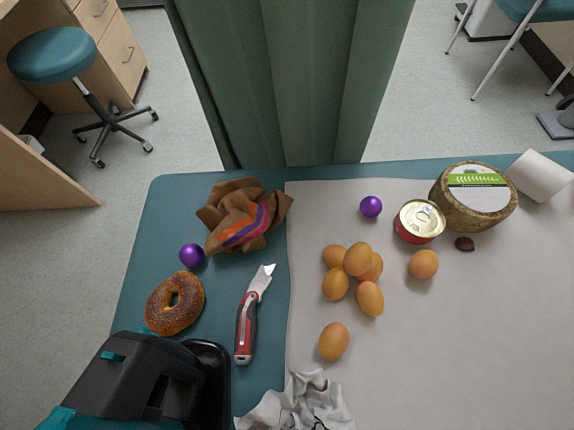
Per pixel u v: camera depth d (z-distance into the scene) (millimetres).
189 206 553
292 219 524
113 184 1452
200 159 1509
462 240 480
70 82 1566
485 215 433
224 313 446
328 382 366
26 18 1272
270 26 446
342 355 407
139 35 2193
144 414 260
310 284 461
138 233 532
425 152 1457
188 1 415
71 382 1003
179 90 1819
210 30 475
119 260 1233
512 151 1432
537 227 492
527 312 424
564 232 485
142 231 531
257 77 601
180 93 1803
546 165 474
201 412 373
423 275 427
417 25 2070
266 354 413
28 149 1021
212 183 579
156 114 1651
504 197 446
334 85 571
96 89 1611
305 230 511
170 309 428
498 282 448
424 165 576
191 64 508
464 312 428
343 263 420
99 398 199
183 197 565
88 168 1516
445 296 441
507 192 450
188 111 1711
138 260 501
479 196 449
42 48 1124
